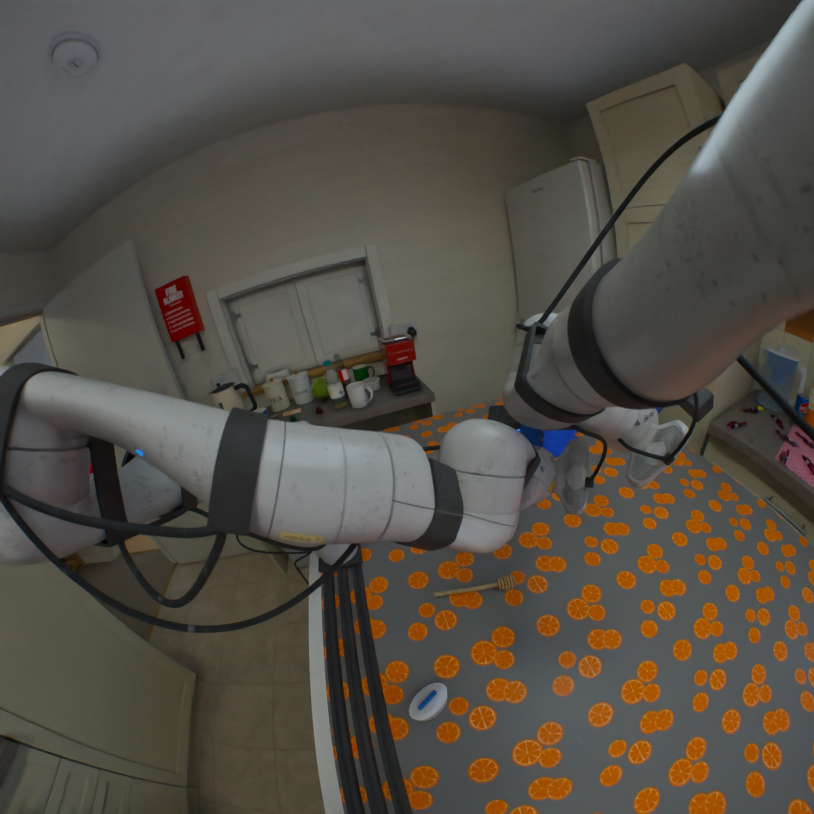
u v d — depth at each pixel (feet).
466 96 2.754
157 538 5.102
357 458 0.475
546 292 4.010
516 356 0.765
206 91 1.414
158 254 3.352
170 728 1.725
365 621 1.538
